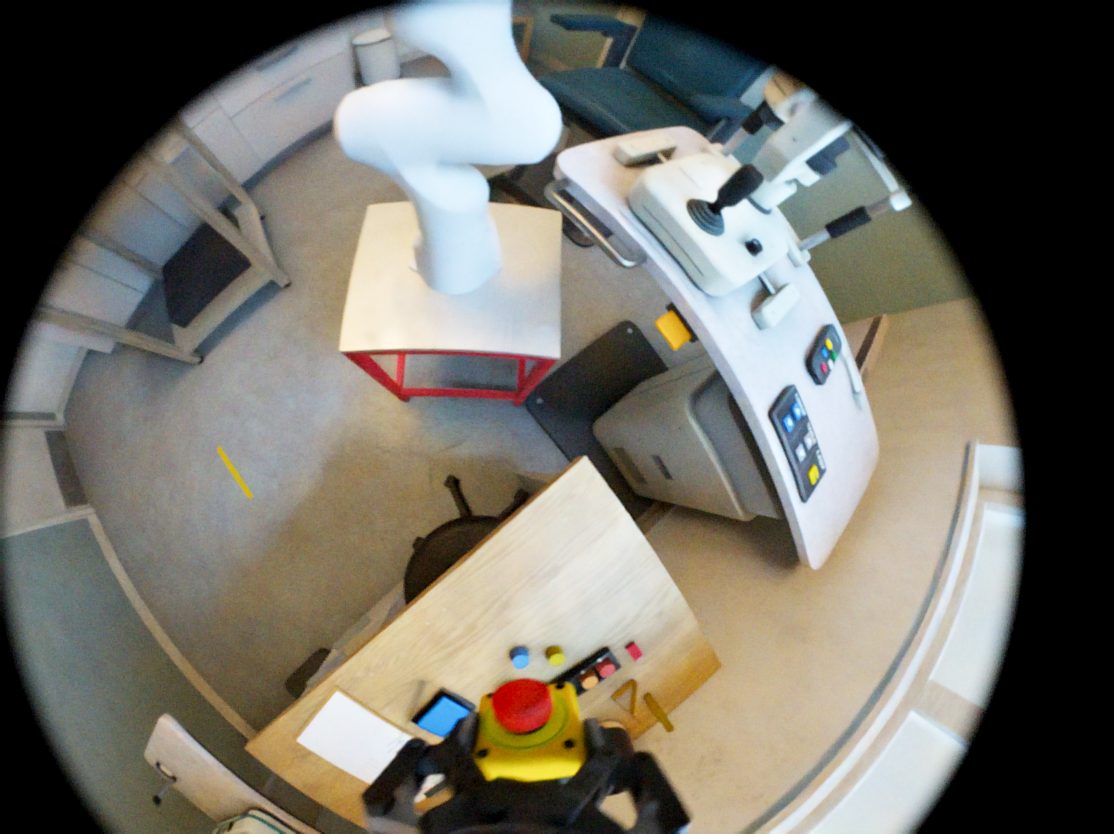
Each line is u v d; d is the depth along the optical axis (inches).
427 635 17.30
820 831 7.40
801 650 16.16
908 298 19.01
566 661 18.56
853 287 29.31
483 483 45.29
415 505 44.73
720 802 12.23
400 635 17.13
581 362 42.85
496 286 20.39
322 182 32.65
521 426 44.57
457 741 5.63
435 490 44.71
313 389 40.20
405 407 42.37
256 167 25.25
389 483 43.82
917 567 10.64
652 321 43.84
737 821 10.32
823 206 22.37
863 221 5.90
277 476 41.53
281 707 47.73
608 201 11.38
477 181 11.00
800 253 11.86
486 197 12.06
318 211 34.12
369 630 30.13
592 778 4.19
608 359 43.16
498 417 44.03
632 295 42.80
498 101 5.33
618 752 5.16
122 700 23.81
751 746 13.93
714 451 23.34
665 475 33.53
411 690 17.81
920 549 10.95
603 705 19.61
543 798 3.96
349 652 28.27
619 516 17.38
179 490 39.04
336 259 36.75
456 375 42.42
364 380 41.01
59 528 23.49
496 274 20.21
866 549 15.91
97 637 25.03
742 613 23.41
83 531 30.28
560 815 3.24
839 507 16.19
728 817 10.96
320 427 41.29
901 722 7.61
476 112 5.77
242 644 44.86
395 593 37.50
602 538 17.47
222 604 43.28
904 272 16.60
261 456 40.67
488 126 6.42
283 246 34.60
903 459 15.73
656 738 20.13
